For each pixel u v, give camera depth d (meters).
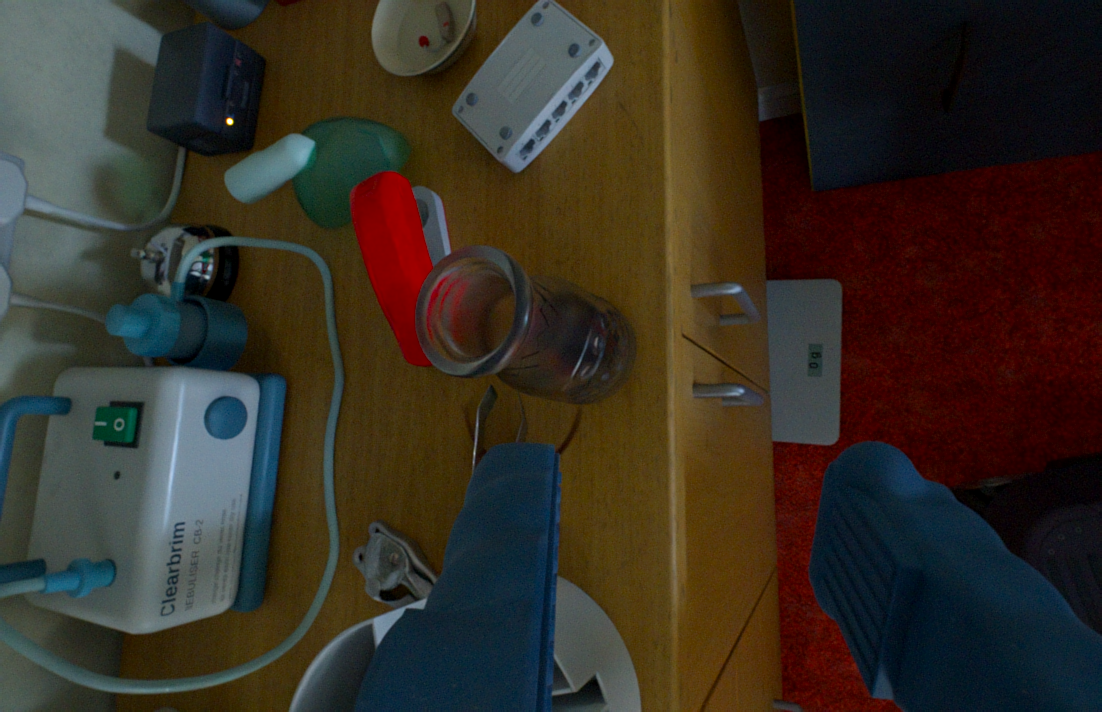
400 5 0.474
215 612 0.419
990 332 1.019
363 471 0.437
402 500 0.419
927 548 0.116
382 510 0.425
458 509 0.400
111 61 0.552
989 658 0.093
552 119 0.397
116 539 0.388
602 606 0.351
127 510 0.388
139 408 0.395
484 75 0.408
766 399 0.957
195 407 0.404
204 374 0.415
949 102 0.786
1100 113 0.869
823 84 0.807
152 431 0.390
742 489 0.682
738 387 0.462
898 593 0.114
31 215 0.491
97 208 0.536
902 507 0.130
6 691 0.461
